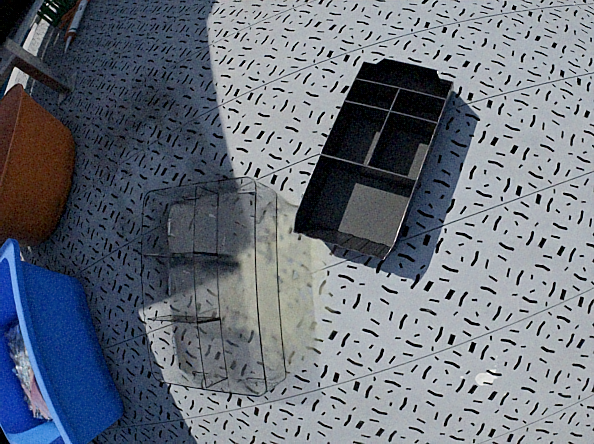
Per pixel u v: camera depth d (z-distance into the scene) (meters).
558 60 0.538
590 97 0.530
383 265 0.507
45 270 0.401
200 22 0.564
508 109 0.528
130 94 0.551
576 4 0.553
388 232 0.506
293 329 0.499
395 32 0.547
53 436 0.347
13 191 0.339
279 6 0.569
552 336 0.492
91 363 0.444
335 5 0.557
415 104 0.509
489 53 0.540
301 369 0.493
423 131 0.505
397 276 0.505
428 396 0.486
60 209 0.510
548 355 0.489
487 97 0.531
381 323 0.498
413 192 0.459
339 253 0.509
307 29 0.552
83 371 0.410
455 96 0.535
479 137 0.524
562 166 0.518
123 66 0.562
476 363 0.490
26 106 0.337
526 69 0.536
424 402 0.485
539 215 0.510
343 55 0.543
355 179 0.515
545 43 0.542
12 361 0.456
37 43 0.622
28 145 0.359
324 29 0.551
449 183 0.517
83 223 0.524
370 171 0.478
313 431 0.482
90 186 0.532
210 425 0.483
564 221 0.509
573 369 0.486
